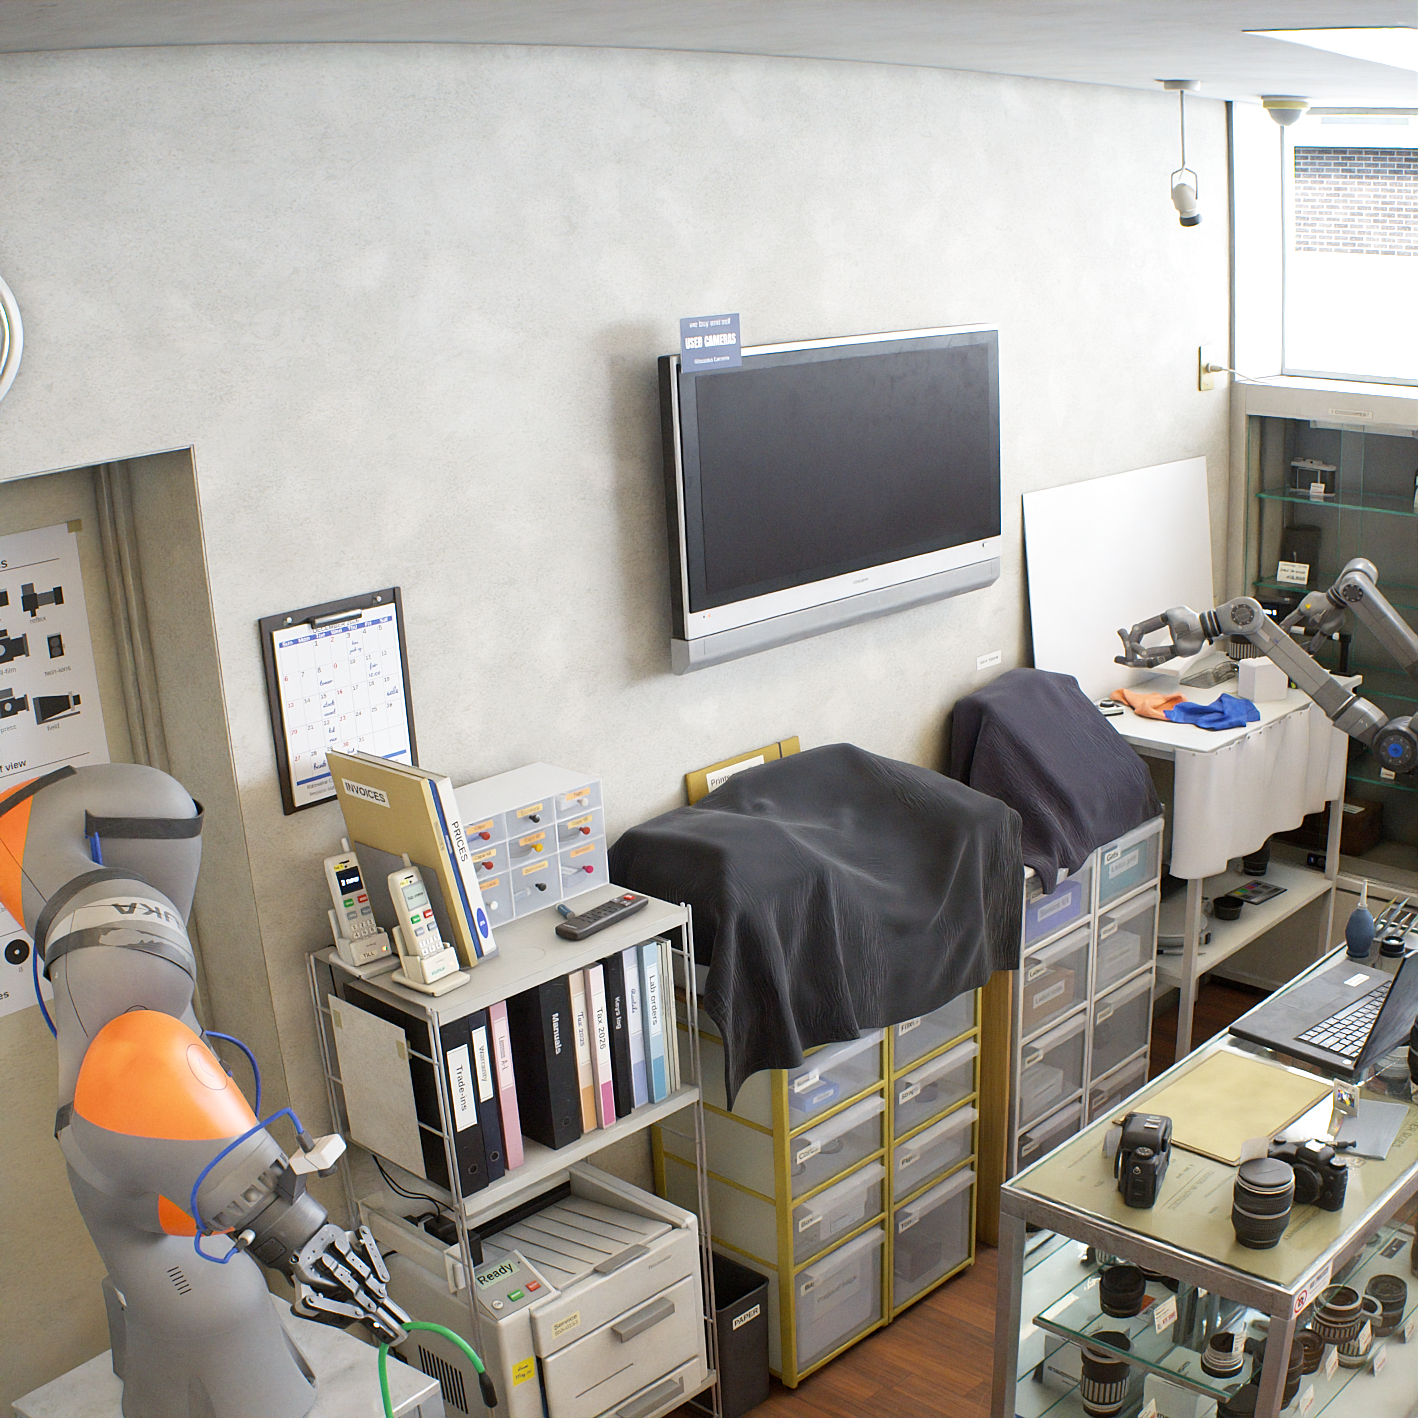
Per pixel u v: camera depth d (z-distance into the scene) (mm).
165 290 2248
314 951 2696
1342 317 7468
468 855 2536
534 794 2753
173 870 1732
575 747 2997
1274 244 4345
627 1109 2803
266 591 2487
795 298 3127
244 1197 1438
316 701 2582
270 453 2435
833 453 3145
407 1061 2522
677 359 2826
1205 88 3682
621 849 2997
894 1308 3490
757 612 3104
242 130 2263
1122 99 3731
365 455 2553
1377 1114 2478
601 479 2898
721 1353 3148
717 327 2863
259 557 2464
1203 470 4302
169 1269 1886
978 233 3463
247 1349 1919
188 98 2190
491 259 2626
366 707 2651
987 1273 3665
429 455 2637
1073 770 3624
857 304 3250
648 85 2758
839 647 3438
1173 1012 4807
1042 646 3891
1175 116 3903
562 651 2926
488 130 2558
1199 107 3972
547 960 2599
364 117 2396
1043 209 3604
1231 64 3060
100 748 2628
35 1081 2665
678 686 3142
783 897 2928
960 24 2480
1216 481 4379
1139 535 4122
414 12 2074
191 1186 1425
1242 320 4295
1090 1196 2331
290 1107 2728
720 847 2910
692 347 2833
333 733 2618
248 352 2367
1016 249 3566
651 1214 2978
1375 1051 2599
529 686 2891
